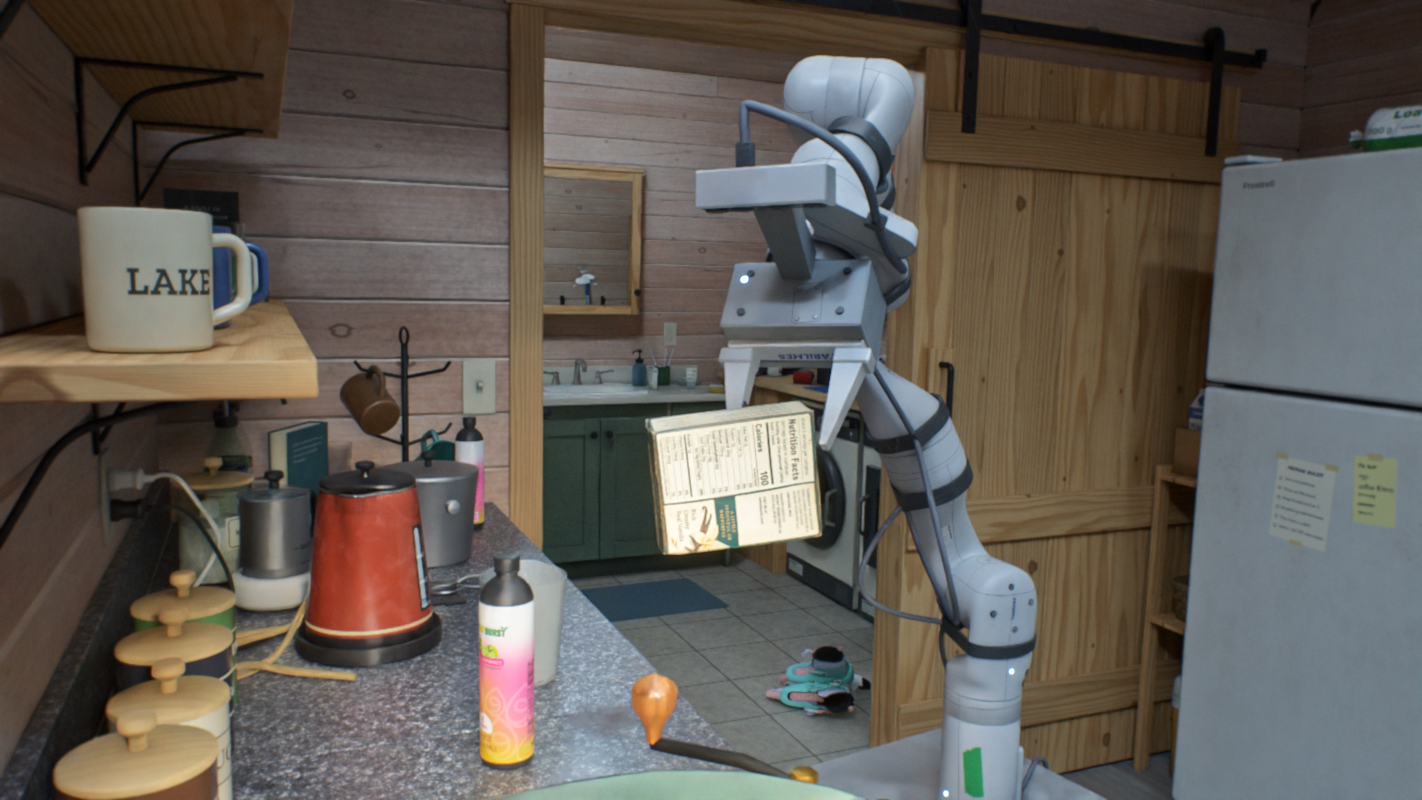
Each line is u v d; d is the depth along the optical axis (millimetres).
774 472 685
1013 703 1228
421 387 2162
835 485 4365
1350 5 2934
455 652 1324
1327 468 2235
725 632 4088
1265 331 2366
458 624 1429
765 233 709
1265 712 2391
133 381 646
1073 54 2725
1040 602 2843
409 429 2162
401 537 1298
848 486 4339
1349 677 2202
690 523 679
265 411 2047
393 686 1212
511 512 2254
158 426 1976
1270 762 2383
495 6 2130
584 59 4890
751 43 2423
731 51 4640
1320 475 2251
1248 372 2410
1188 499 2999
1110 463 2884
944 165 2552
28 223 932
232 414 1803
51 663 977
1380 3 2856
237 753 1036
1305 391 2284
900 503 1188
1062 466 2817
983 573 1215
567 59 4899
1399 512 2096
